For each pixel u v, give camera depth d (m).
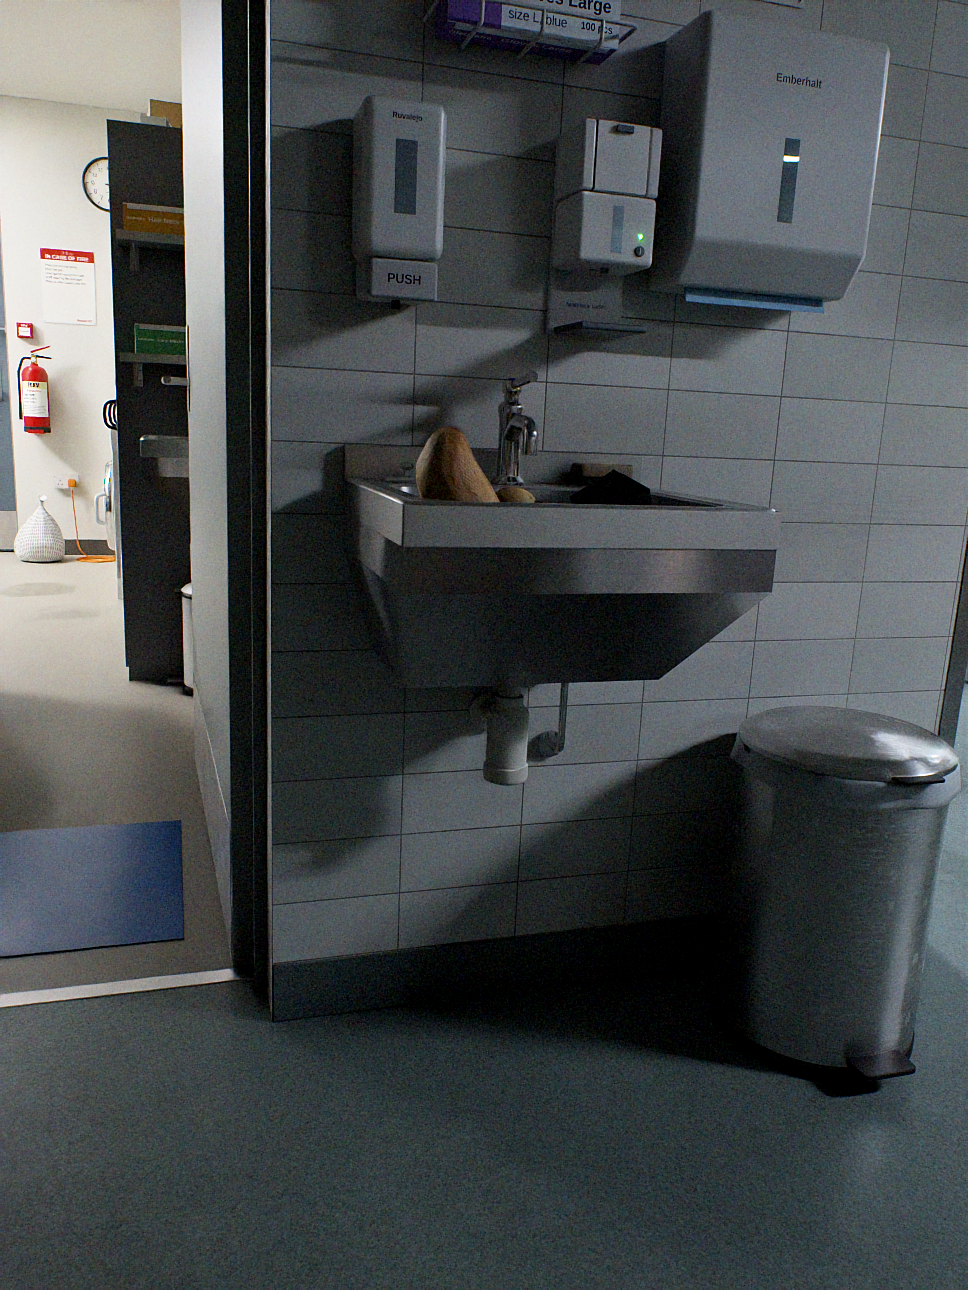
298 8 1.274
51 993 1.628
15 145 5.741
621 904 1.731
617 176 1.335
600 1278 1.134
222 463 1.589
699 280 1.412
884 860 1.420
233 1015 1.595
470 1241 1.177
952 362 1.679
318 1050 1.517
